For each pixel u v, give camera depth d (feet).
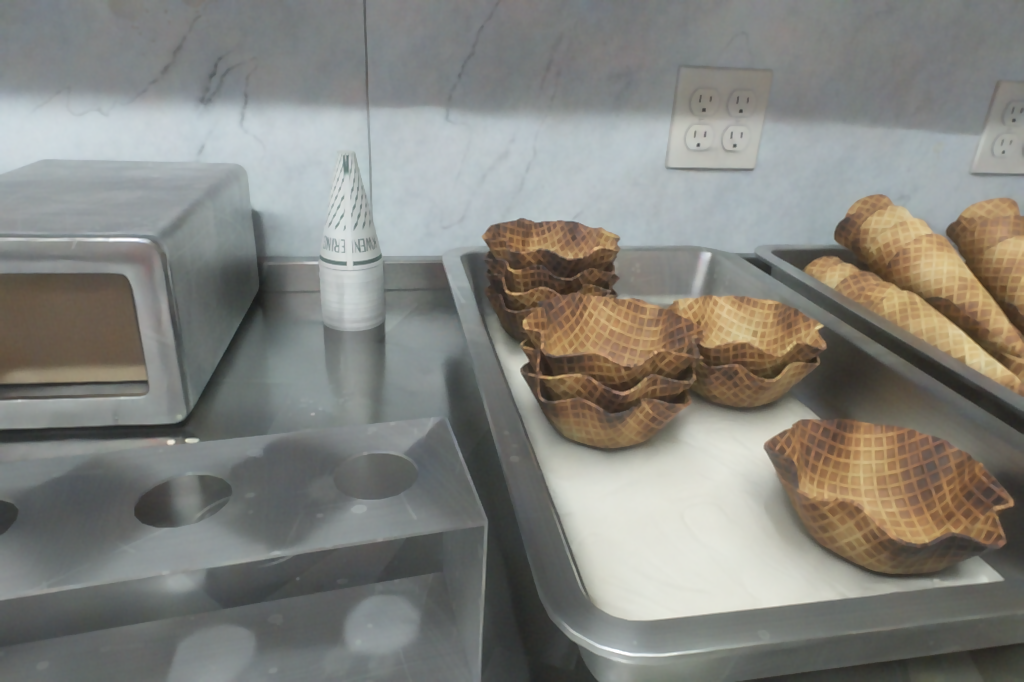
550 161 2.547
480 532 0.897
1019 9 2.639
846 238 2.382
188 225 1.619
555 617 0.880
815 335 1.738
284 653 1.051
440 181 2.503
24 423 1.545
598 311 1.776
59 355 1.703
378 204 2.496
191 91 2.236
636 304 1.727
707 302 1.993
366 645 1.072
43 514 0.839
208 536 0.817
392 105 2.366
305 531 0.833
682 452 1.608
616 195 2.648
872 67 2.626
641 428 1.536
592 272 1.946
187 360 1.588
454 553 1.098
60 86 2.163
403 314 2.335
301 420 1.679
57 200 1.666
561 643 1.100
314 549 0.808
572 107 2.481
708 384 1.745
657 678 0.963
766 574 1.245
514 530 1.345
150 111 2.238
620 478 1.498
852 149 2.751
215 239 1.839
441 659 1.055
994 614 0.920
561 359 1.443
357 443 1.015
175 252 1.517
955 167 2.871
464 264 2.313
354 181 2.060
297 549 0.804
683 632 0.864
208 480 1.443
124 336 1.708
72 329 1.681
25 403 1.526
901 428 1.436
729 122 2.593
